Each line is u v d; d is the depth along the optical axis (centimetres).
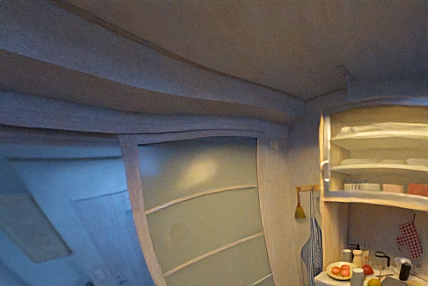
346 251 106.3
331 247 100.8
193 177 55.7
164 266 53.2
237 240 100.5
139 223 30.8
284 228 142.5
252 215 106.0
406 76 34.3
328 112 53.7
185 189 54.1
